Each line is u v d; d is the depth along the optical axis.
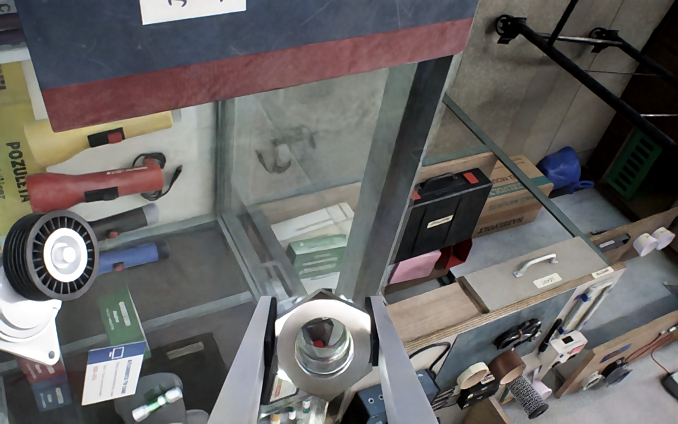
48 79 0.323
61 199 0.670
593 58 2.194
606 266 1.458
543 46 1.686
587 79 1.583
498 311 1.310
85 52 0.322
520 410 1.842
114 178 0.701
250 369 0.164
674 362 2.069
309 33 0.381
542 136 2.404
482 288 1.342
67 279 0.391
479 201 1.748
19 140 0.739
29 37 0.303
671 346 2.118
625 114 1.502
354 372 0.186
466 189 1.680
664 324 1.855
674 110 2.277
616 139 2.575
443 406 1.569
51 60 0.316
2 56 0.575
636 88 2.398
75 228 0.407
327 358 0.208
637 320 2.180
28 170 0.774
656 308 2.237
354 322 0.186
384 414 1.210
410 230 1.682
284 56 0.384
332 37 0.392
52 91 0.328
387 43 0.417
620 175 2.692
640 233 2.248
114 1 0.310
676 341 2.138
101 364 0.555
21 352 0.391
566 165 2.458
